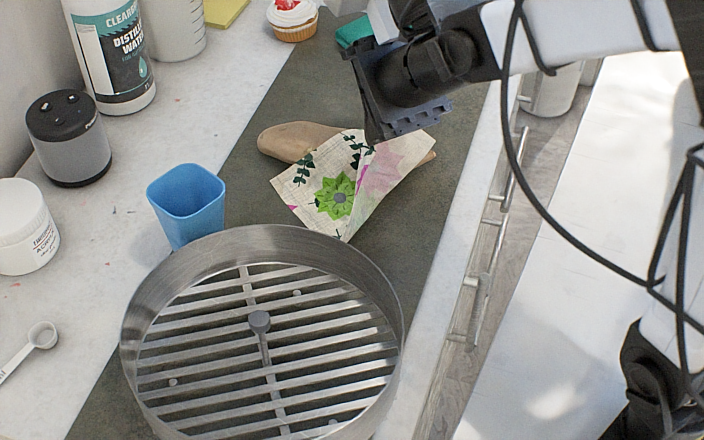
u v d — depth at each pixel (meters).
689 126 0.928
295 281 0.830
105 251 0.861
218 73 1.056
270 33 1.112
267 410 0.711
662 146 0.905
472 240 0.868
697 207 0.481
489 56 0.582
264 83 1.041
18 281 0.835
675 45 0.429
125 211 0.899
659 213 0.839
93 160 0.901
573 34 0.508
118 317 0.805
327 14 1.134
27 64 0.942
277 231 0.778
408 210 0.892
